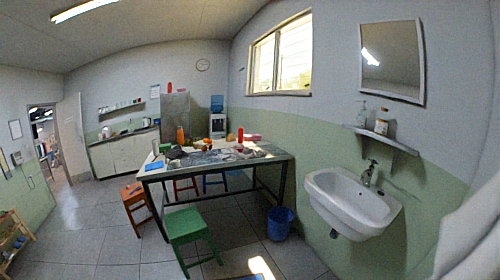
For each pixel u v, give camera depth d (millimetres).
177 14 1035
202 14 1214
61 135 1096
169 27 1335
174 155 1174
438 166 340
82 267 553
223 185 2286
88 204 1349
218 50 2450
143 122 2253
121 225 1250
